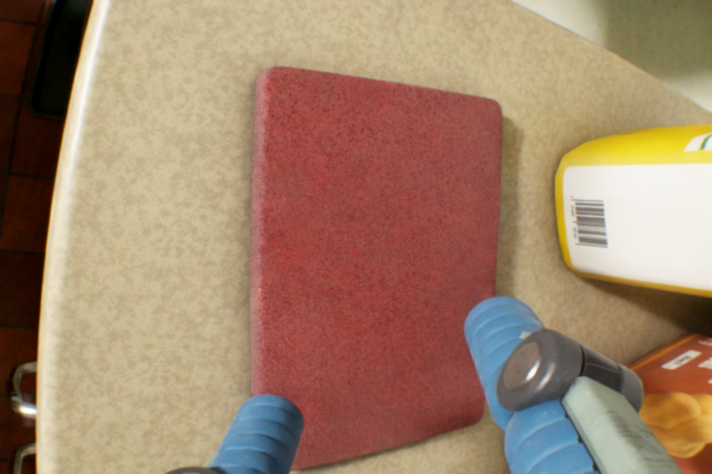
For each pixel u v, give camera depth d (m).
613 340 0.288
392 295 0.196
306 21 0.178
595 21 0.712
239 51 0.168
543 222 0.247
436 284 0.205
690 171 0.186
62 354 0.150
